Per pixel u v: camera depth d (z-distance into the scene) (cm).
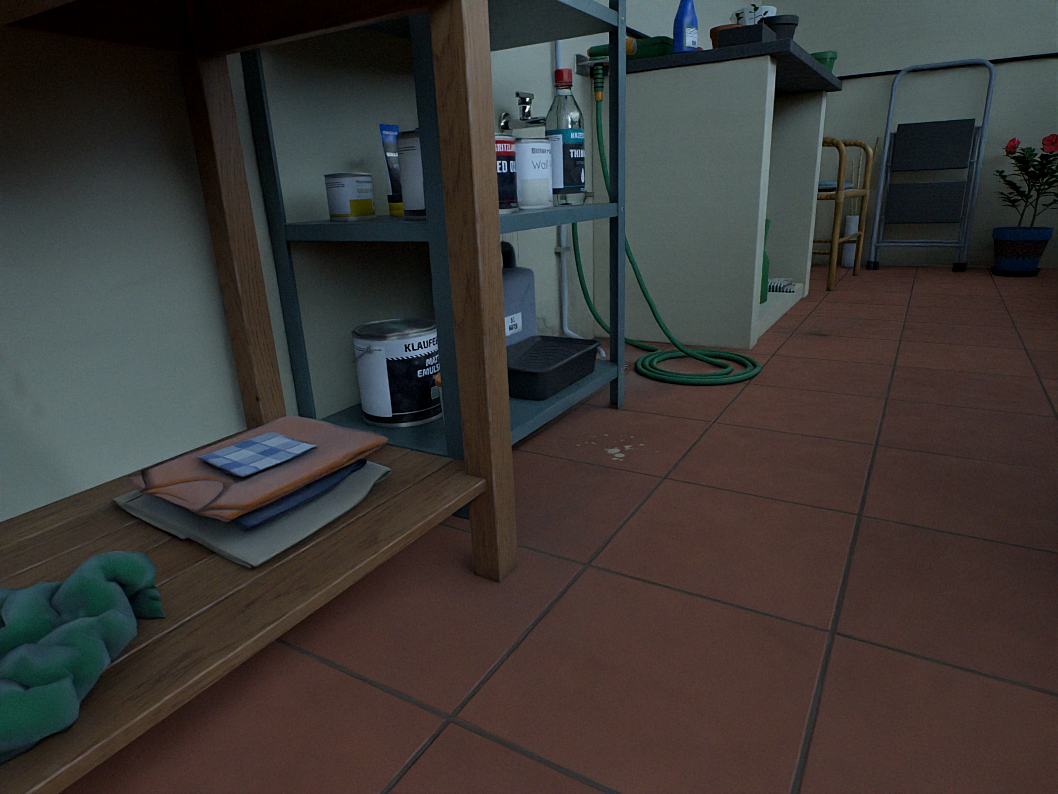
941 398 143.9
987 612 74.5
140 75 85.1
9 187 74.6
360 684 67.8
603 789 54.9
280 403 101.9
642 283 187.3
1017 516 94.5
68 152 79.2
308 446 76.8
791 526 94.5
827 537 91.2
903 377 159.6
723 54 170.3
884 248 344.6
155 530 70.9
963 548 87.1
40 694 42.2
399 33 119.8
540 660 70.1
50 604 51.5
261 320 97.1
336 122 113.3
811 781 54.8
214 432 100.8
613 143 132.2
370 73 118.5
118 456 88.8
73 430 83.6
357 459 76.0
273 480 69.9
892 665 67.2
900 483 105.9
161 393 92.8
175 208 91.2
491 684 67.0
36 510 76.8
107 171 83.1
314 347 115.5
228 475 72.9
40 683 43.7
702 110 177.8
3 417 76.9
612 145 132.4
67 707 43.2
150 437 92.3
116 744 44.2
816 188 256.8
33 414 79.5
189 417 96.9
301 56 105.6
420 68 81.5
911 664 67.2
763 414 139.1
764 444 123.6
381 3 69.8
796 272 265.0
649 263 198.0
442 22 64.9
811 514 97.5
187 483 71.7
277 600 57.7
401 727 62.1
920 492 102.7
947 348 183.3
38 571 64.0
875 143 333.1
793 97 247.5
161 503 73.9
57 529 72.1
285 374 110.8
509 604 79.7
